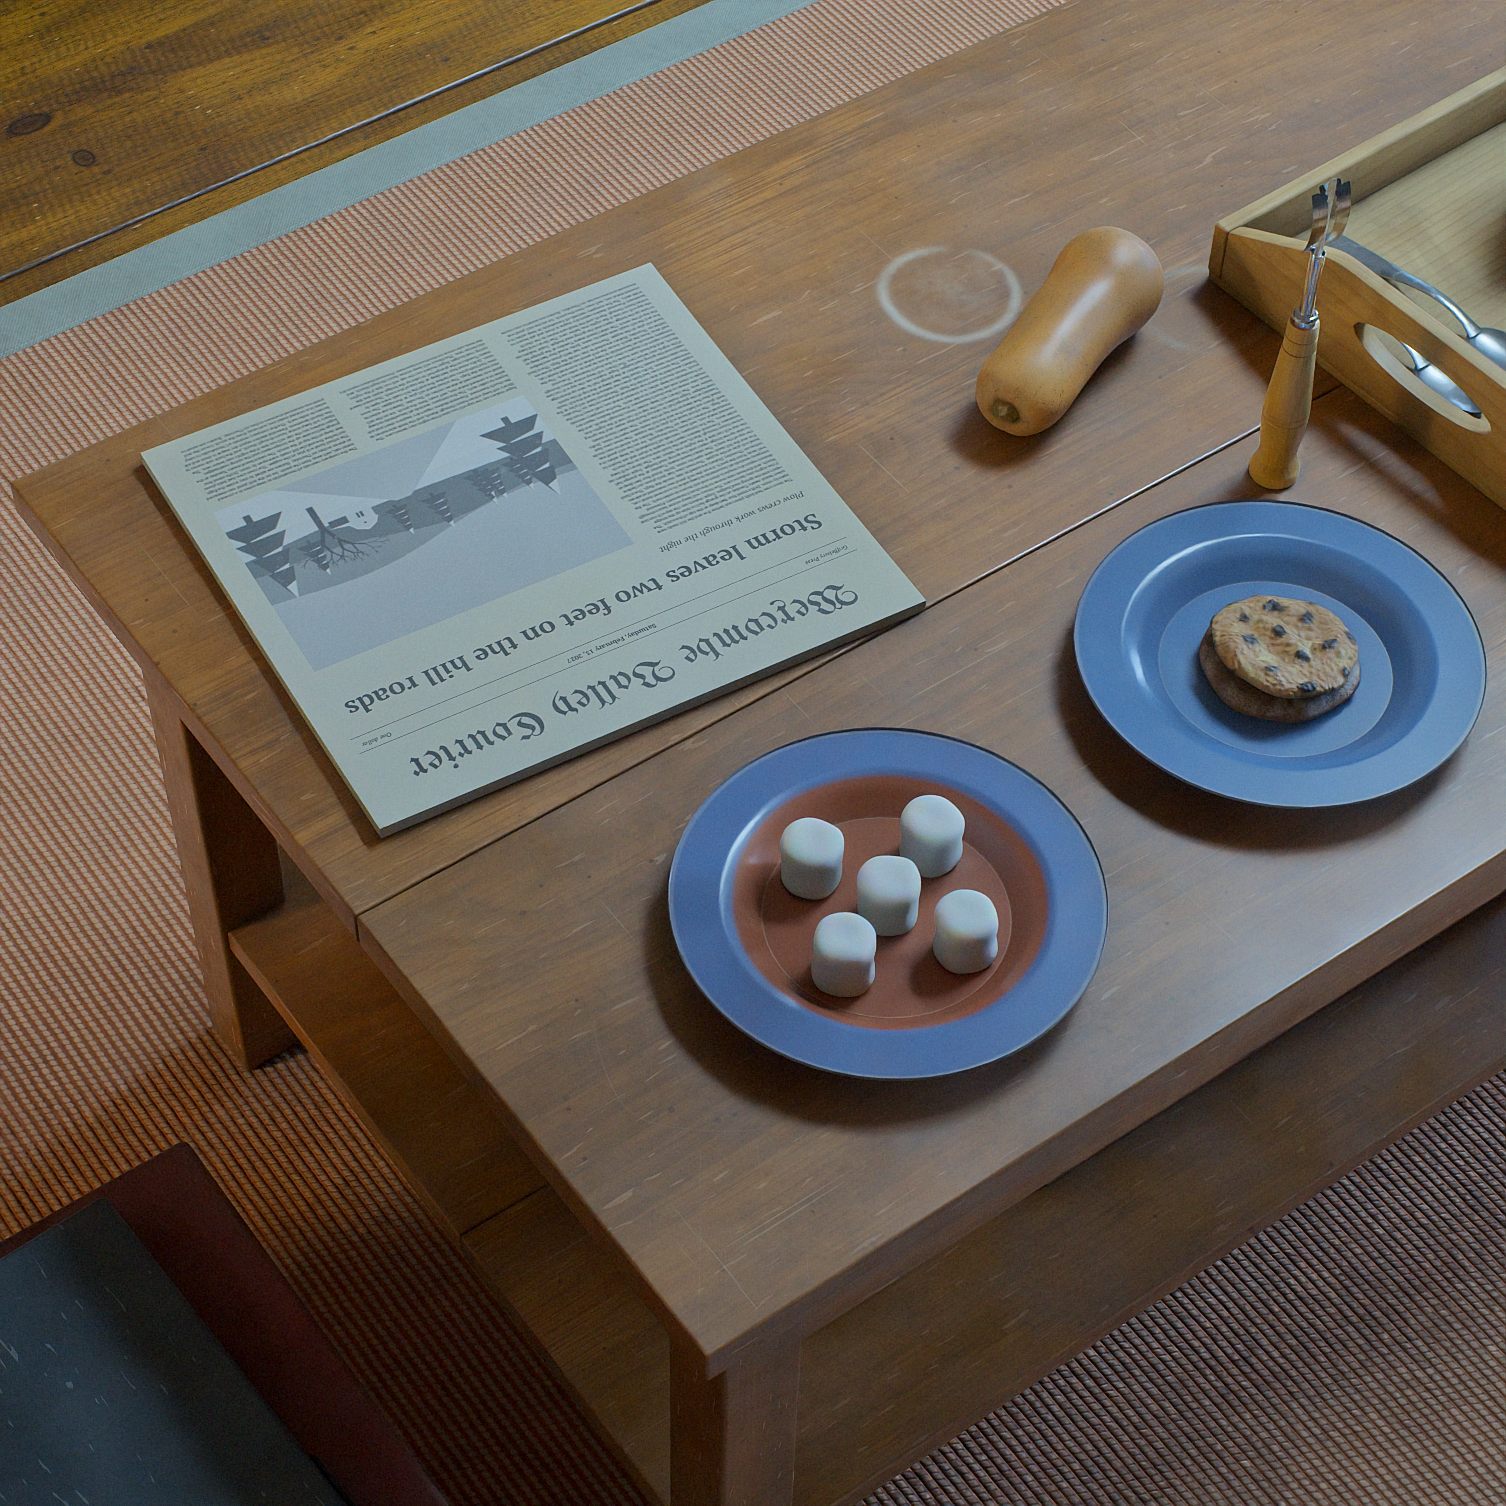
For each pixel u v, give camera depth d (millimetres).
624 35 2552
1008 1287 1650
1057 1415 1758
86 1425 1467
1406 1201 1851
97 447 1584
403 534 1539
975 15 2566
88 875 1989
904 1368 1618
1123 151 1745
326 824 1432
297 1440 1499
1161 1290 1657
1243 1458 1743
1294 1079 1737
